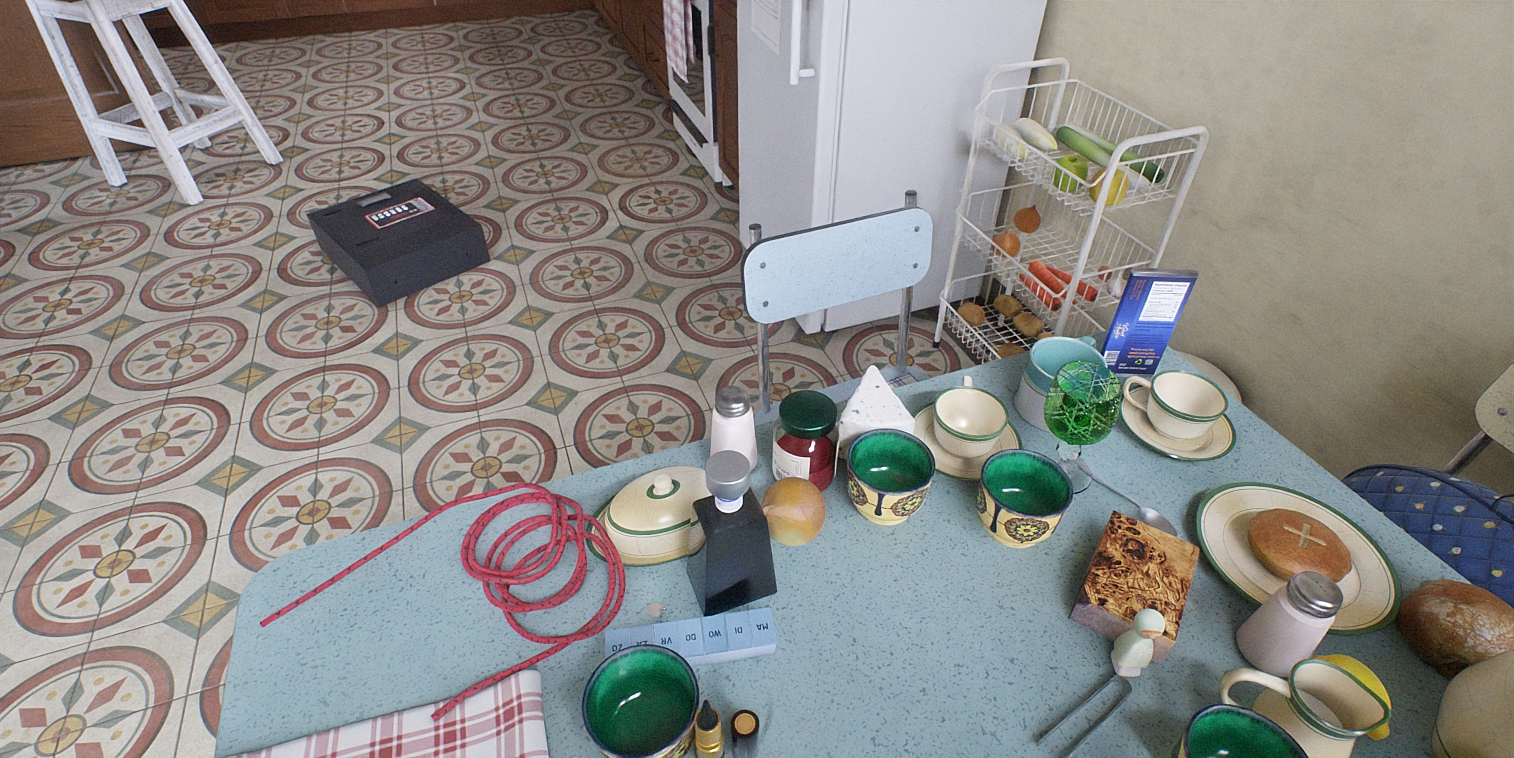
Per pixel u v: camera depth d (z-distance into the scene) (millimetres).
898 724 675
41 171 3107
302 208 2909
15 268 2563
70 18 2596
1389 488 1024
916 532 837
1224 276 1643
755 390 2150
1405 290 1318
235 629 734
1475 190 1193
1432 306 1285
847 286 1334
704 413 2075
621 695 668
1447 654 706
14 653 1516
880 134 1942
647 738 647
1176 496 882
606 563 799
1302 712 605
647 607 760
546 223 2847
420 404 2084
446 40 4472
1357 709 617
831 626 748
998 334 2161
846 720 677
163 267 2582
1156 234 1789
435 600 762
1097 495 881
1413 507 986
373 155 3273
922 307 2395
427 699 685
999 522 793
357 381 2152
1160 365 1065
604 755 594
